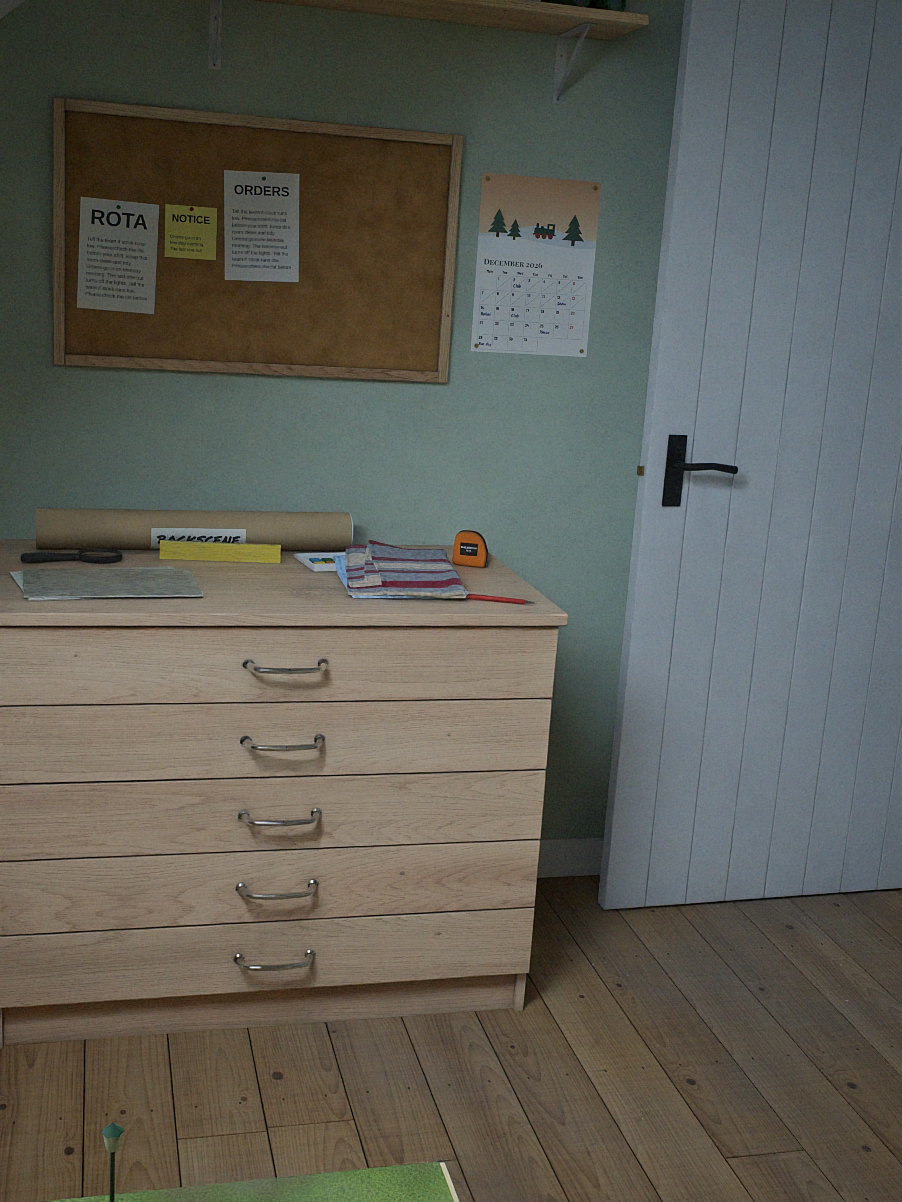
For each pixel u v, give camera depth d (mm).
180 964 2437
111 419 2769
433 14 2668
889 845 3264
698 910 3135
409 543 2983
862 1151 2289
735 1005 2729
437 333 2877
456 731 2461
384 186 2779
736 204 2776
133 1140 2192
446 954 2563
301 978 2501
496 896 2559
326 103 2726
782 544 2991
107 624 2251
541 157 2855
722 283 2808
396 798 2463
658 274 2804
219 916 2434
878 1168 2247
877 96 2806
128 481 2806
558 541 3066
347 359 2844
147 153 2656
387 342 2855
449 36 2753
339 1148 2206
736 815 3124
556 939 2952
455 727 2458
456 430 2949
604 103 2861
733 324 2837
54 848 2331
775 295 2847
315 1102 2323
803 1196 2164
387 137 2750
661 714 3008
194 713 2335
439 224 2824
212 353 2775
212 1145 2192
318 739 2383
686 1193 2153
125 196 2665
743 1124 2341
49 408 2735
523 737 2496
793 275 2848
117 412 2769
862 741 3172
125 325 2721
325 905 2479
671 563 2927
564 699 3162
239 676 2339
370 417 2897
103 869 2361
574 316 2952
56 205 2631
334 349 2832
